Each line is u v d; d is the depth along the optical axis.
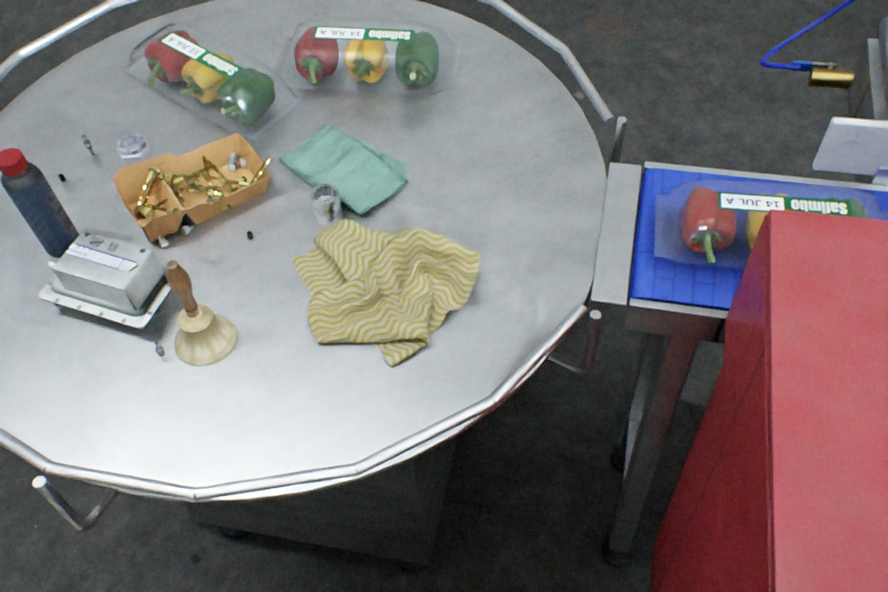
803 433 0.795
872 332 0.855
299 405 1.099
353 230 1.224
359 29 1.409
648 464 1.493
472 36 1.520
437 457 1.672
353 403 1.097
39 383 1.139
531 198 1.289
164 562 1.910
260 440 1.073
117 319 1.146
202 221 1.291
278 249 1.255
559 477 1.980
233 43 1.540
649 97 2.717
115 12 3.106
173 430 1.087
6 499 2.019
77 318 1.198
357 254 1.211
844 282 0.892
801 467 0.775
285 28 1.558
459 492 1.971
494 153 1.349
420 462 1.480
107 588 1.884
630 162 2.557
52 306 1.212
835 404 0.811
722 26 2.899
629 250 1.214
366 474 1.040
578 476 1.979
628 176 1.297
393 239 1.205
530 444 2.033
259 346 1.156
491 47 1.500
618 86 2.755
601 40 2.892
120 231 1.289
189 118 1.429
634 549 1.874
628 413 1.800
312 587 1.860
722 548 0.939
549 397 2.104
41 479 1.008
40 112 1.453
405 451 1.005
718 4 2.968
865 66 1.382
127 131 1.417
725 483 0.971
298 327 1.171
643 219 1.240
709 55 2.818
